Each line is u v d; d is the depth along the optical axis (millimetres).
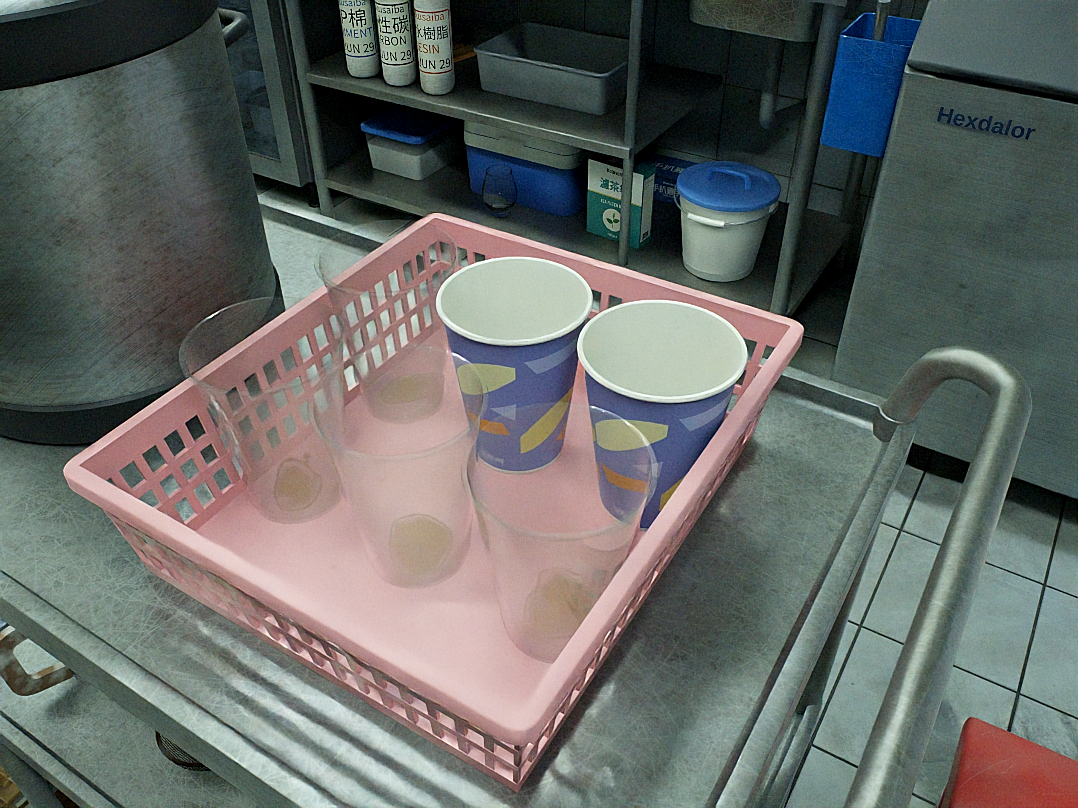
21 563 556
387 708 466
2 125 498
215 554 442
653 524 454
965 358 566
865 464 616
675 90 2182
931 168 1379
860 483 602
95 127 522
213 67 587
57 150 517
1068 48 1216
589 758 455
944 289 1473
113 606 531
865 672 1445
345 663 458
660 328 556
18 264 549
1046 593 1559
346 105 2595
